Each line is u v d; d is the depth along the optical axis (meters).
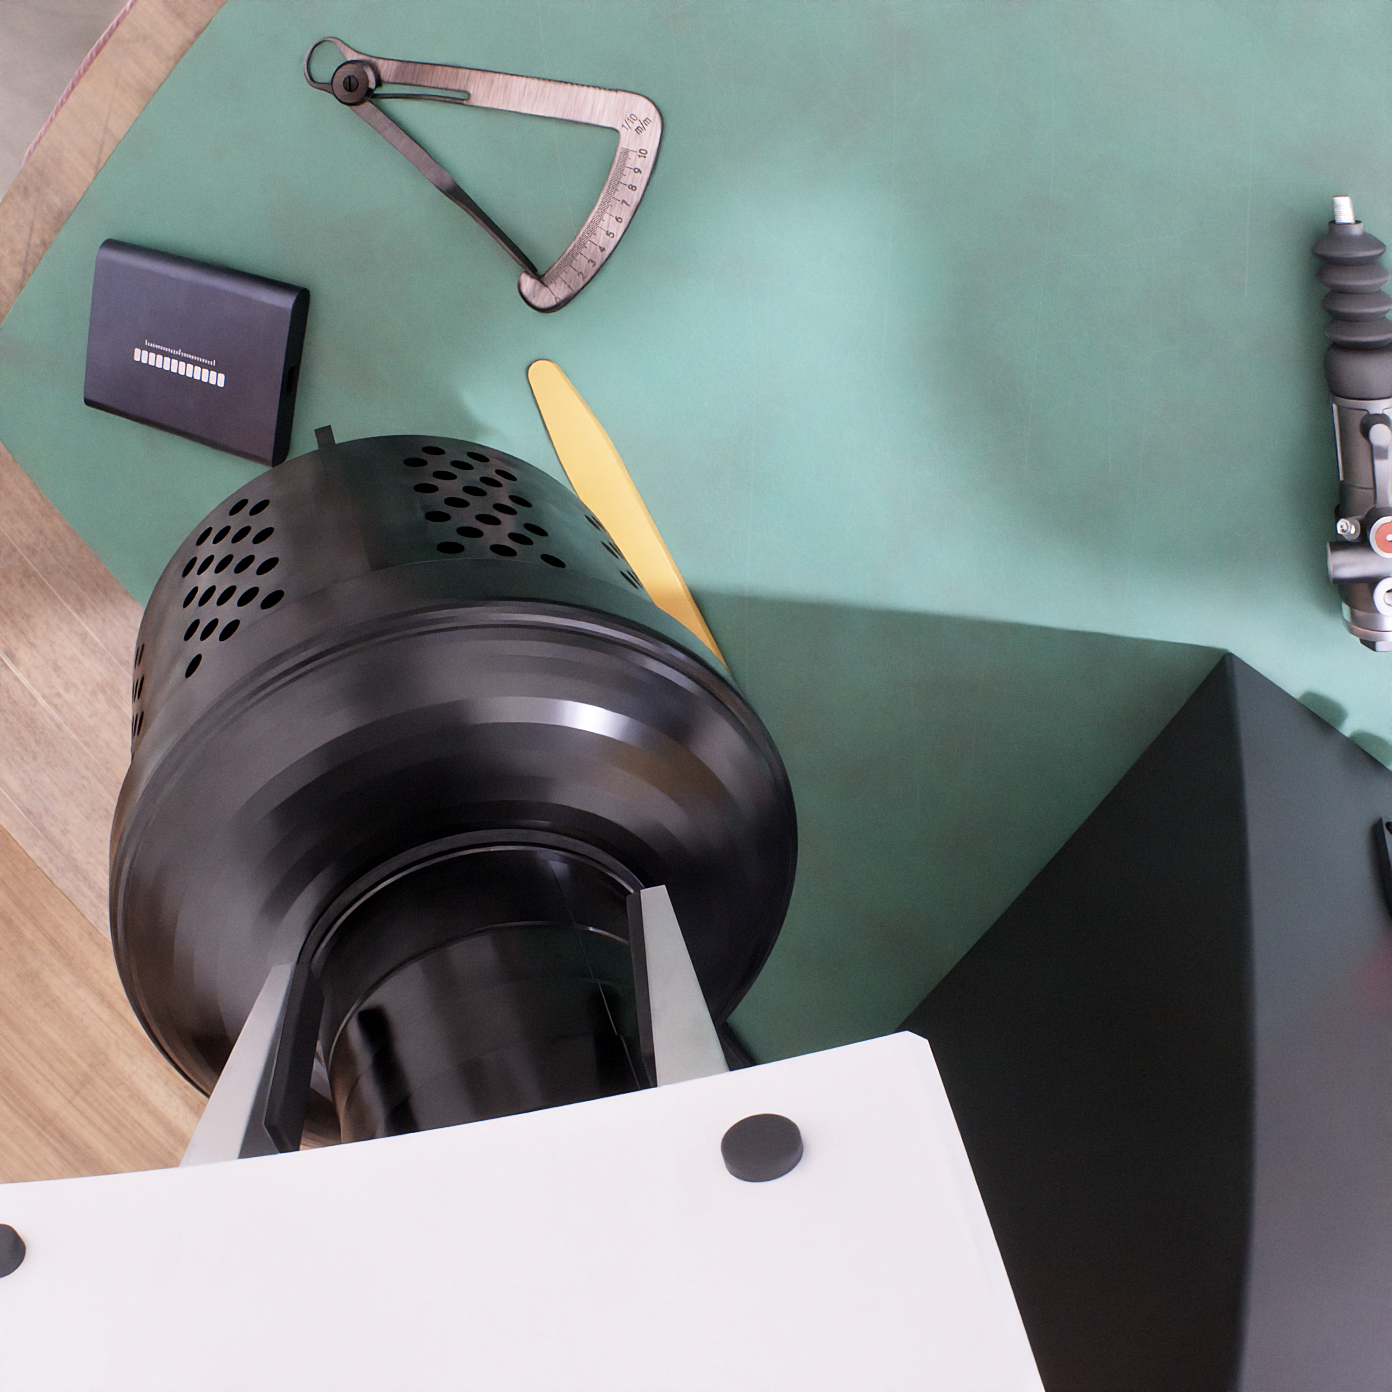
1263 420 0.328
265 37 0.348
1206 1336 0.185
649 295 0.359
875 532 0.374
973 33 0.302
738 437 0.372
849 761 0.411
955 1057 0.381
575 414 0.378
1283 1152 0.214
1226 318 0.319
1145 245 0.316
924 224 0.330
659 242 0.351
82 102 0.376
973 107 0.312
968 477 0.359
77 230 0.395
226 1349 0.094
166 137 0.372
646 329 0.364
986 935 0.421
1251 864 0.279
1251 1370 0.173
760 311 0.353
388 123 0.351
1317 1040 0.243
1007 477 0.356
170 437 0.423
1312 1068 0.236
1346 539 0.310
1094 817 0.389
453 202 0.361
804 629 0.394
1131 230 0.316
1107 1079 0.281
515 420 0.388
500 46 0.335
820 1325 0.088
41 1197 0.112
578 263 0.358
